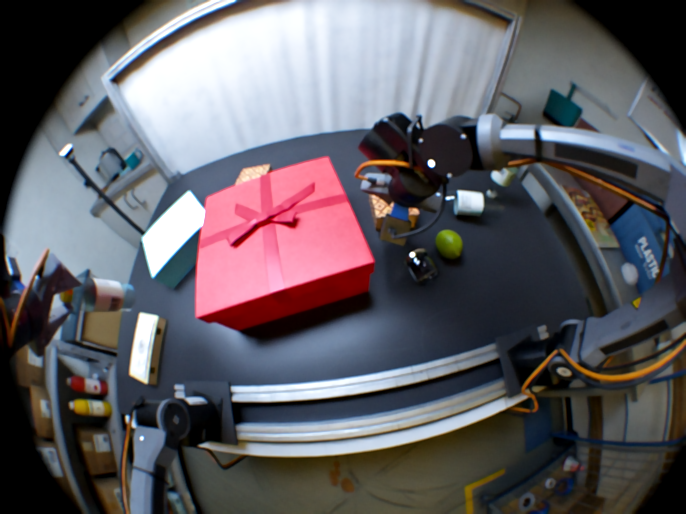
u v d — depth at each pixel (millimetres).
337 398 350
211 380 354
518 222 516
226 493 739
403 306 419
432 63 441
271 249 324
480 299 422
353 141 666
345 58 423
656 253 214
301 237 333
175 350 375
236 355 378
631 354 255
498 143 121
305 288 313
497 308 413
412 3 212
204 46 227
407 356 379
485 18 204
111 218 749
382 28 317
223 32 211
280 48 342
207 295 294
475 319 404
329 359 379
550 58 362
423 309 415
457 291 430
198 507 635
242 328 395
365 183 315
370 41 365
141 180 678
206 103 434
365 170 589
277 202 368
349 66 454
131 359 353
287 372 368
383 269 452
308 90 519
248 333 397
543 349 259
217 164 659
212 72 334
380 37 352
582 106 406
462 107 617
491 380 353
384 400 348
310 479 842
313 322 407
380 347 387
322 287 327
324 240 329
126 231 916
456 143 143
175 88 315
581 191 477
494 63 386
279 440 290
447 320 405
